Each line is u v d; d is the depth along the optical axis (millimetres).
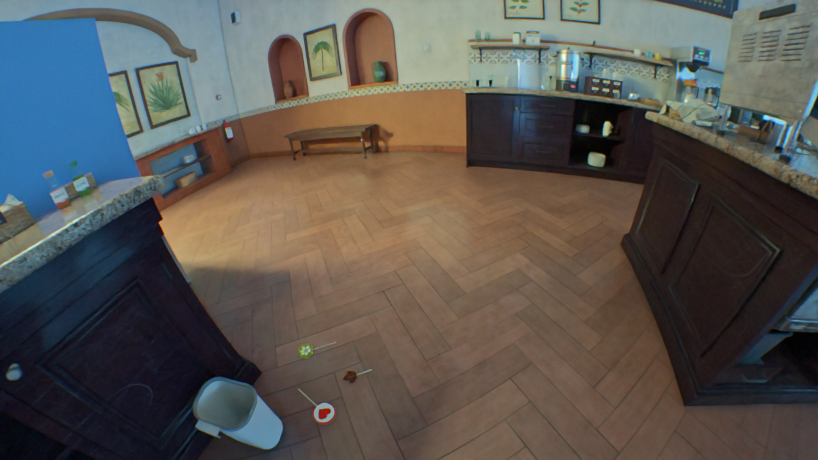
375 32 3246
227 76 4062
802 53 240
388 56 3397
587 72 2486
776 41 301
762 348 468
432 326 1203
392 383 966
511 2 2366
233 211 2621
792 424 356
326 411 860
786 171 318
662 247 1062
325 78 3646
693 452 473
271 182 3335
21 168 503
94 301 408
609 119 2655
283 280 1562
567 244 1636
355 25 3210
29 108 485
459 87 3154
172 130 3373
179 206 3076
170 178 3510
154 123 3018
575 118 2825
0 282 187
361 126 3714
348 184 2906
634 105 1984
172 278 646
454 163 3247
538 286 1346
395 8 2809
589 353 952
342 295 1424
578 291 1270
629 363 860
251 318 1291
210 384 703
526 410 805
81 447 298
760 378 461
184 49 2986
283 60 3881
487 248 1687
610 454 588
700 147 731
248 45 3664
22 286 237
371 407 881
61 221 362
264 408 700
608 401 753
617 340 970
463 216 2071
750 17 360
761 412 450
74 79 640
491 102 2568
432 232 1907
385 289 1445
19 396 204
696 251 780
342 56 3381
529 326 1134
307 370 1025
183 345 669
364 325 1236
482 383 929
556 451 653
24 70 424
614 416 697
